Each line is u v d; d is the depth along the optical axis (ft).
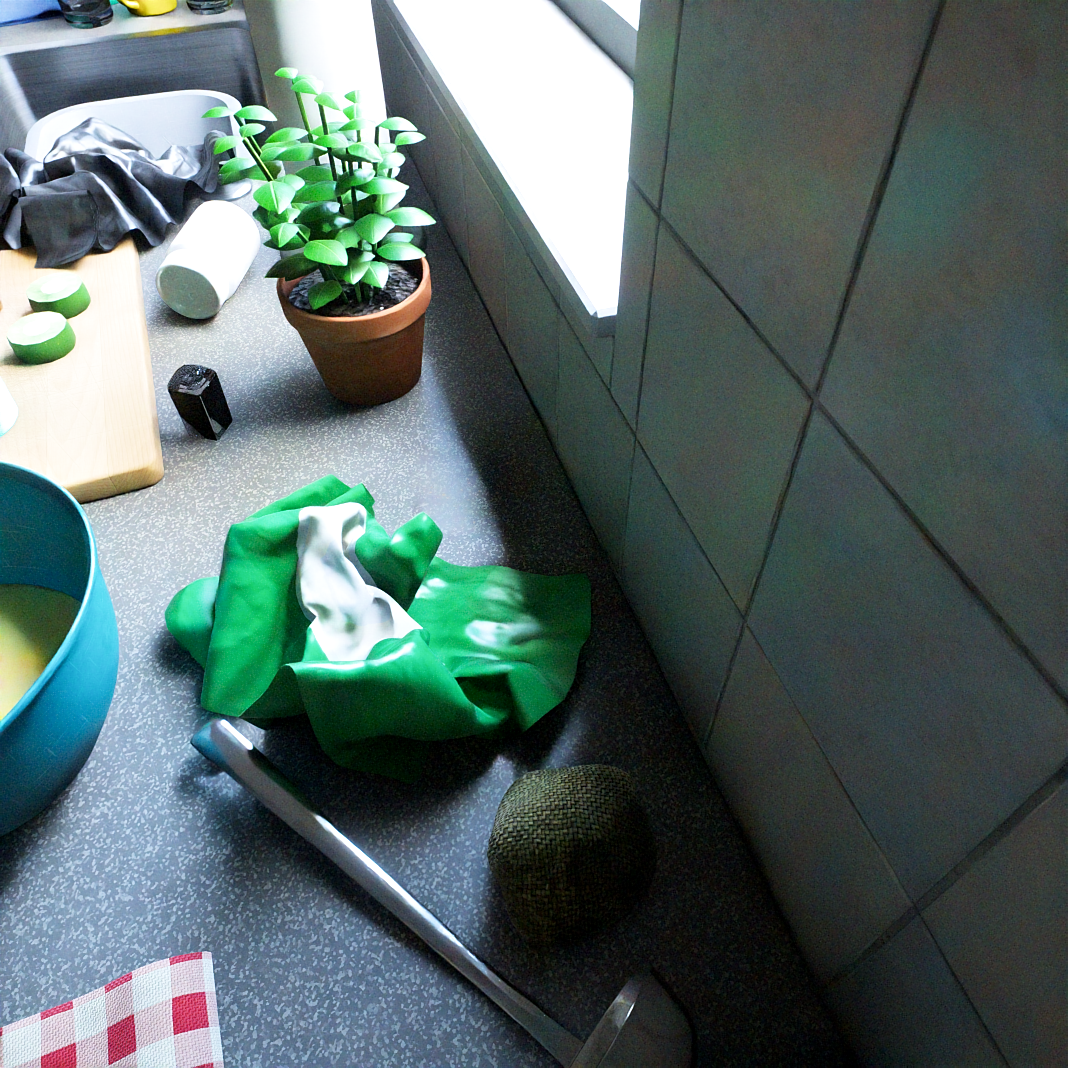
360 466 2.059
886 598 0.863
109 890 1.394
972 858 0.838
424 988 1.294
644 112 1.138
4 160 2.670
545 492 1.996
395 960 1.320
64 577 1.600
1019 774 0.733
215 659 1.558
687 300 1.148
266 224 1.929
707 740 1.528
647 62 1.093
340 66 2.192
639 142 1.176
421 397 2.232
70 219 2.532
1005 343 0.633
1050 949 0.750
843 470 0.883
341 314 2.026
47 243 2.546
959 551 0.739
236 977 1.306
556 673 1.611
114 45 4.002
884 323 0.762
